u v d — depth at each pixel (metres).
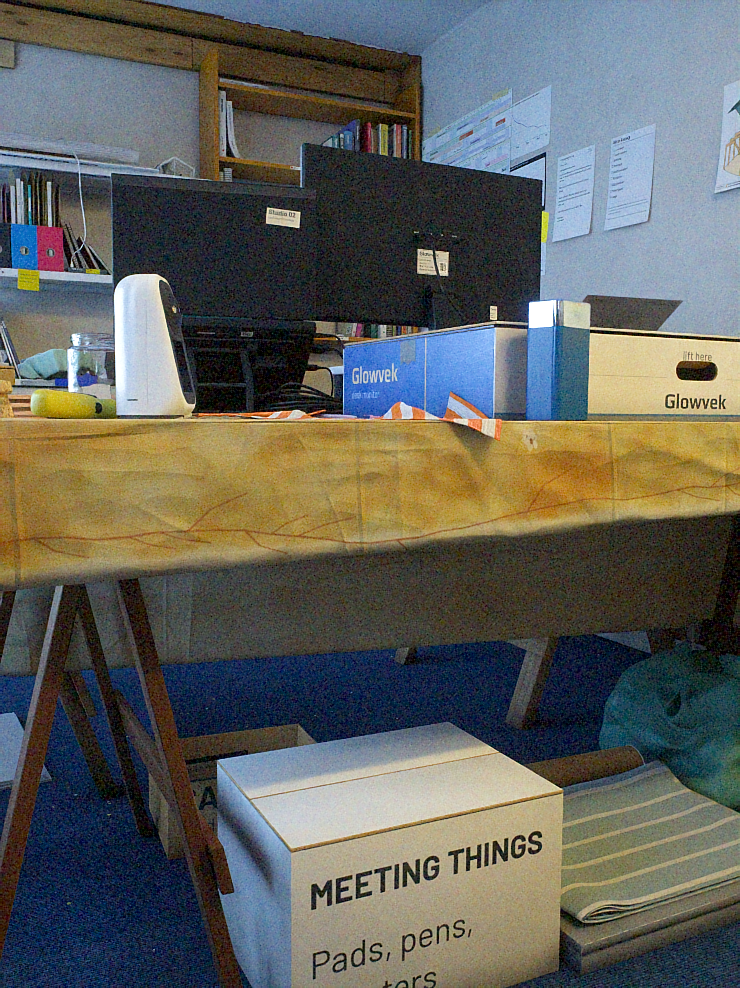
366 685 2.533
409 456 1.029
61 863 1.521
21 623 1.600
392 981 1.119
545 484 1.111
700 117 2.646
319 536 0.990
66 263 3.792
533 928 1.211
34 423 0.857
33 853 1.555
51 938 1.304
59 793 1.801
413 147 4.160
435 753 1.342
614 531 2.161
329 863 1.067
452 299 2.116
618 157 2.969
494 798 1.185
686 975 1.227
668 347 1.354
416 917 1.127
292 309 1.908
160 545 0.918
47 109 3.713
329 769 1.278
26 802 0.956
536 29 3.355
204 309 1.858
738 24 2.511
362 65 4.246
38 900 1.405
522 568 2.056
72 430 0.872
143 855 1.550
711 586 2.306
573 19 3.159
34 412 0.961
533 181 2.277
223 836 1.293
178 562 0.927
